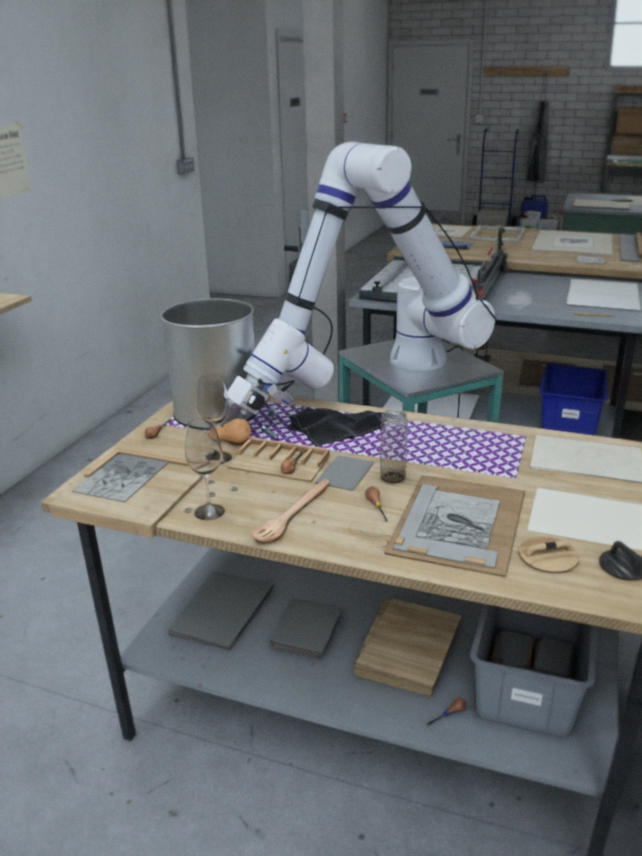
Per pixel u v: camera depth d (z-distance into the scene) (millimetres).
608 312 2967
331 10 2718
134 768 2046
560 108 7885
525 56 7784
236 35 5442
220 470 1860
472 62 7981
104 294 3977
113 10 3691
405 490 1753
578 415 3209
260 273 6227
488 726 1813
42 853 1812
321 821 1888
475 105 8172
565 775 1675
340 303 3274
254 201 5967
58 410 3745
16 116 3185
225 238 6200
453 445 1949
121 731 2127
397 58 8242
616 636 2086
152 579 2827
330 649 2074
